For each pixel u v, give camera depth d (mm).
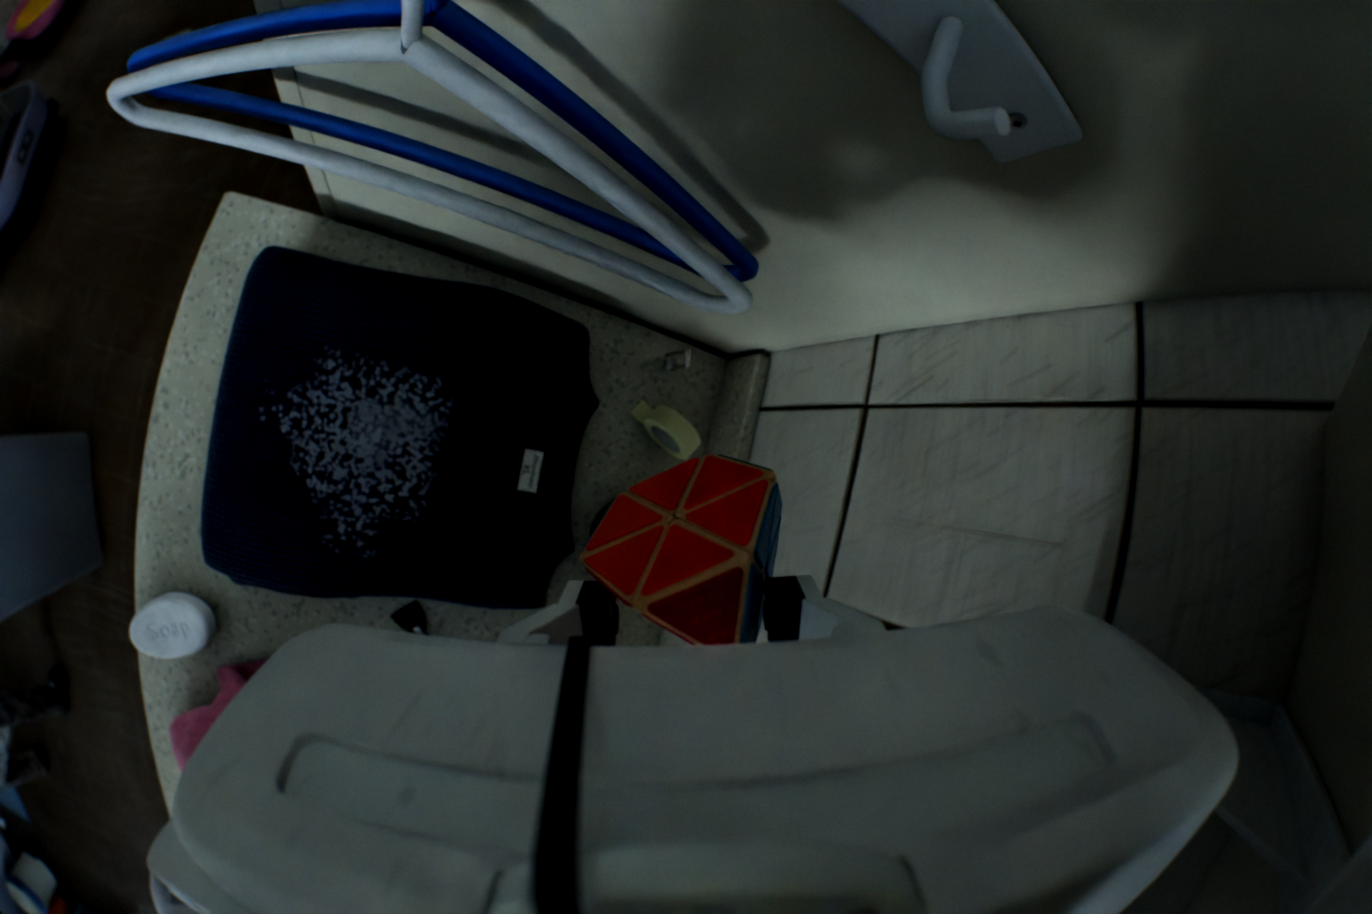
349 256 329
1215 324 162
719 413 513
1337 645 56
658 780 63
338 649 85
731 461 157
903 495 323
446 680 81
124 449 656
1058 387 242
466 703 76
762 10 118
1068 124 114
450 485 349
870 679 84
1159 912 92
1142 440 193
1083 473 220
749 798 62
